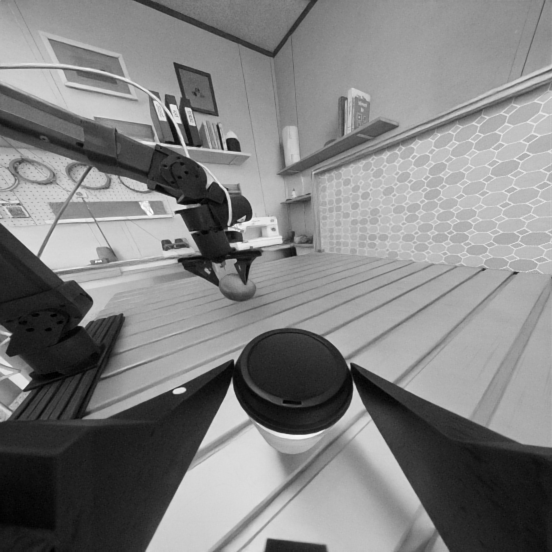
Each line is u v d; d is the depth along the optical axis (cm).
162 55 114.7
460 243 55.3
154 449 5.1
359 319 32.7
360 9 93.1
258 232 185.7
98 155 20.1
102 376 24.9
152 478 5.0
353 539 10.4
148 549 10.7
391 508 11.4
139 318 41.6
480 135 45.2
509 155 42.8
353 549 10.1
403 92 90.7
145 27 107.8
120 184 120.7
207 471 14.0
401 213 65.6
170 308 45.6
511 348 23.1
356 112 97.6
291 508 11.8
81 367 23.9
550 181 39.7
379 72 95.6
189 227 28.7
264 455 14.6
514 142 41.7
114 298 57.6
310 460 14.1
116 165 21.3
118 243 130.8
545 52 59.5
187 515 11.9
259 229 185.3
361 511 11.4
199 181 25.4
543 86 36.7
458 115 45.4
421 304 35.8
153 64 113.9
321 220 98.2
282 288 52.2
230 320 36.7
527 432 14.5
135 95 112.0
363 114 100.4
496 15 64.1
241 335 31.2
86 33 97.9
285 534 10.8
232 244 135.2
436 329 27.9
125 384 23.1
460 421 5.1
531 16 59.1
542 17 58.0
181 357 27.1
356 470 13.2
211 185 27.0
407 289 43.4
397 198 65.0
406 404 6.0
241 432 17.3
